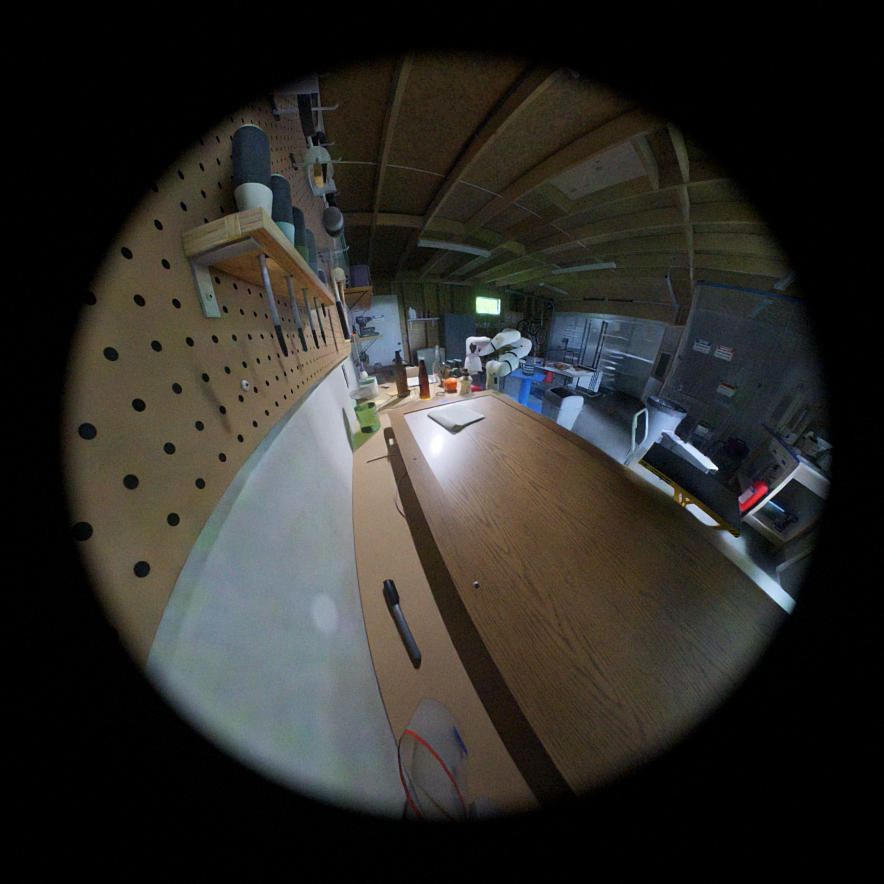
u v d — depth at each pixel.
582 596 0.160
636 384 3.289
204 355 0.057
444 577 0.249
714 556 0.111
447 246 1.772
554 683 0.082
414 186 0.817
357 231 1.368
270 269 0.089
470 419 0.592
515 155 0.463
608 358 3.812
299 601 0.102
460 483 0.368
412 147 0.429
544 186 0.656
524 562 0.220
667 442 1.195
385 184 0.745
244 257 0.058
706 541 0.138
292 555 0.125
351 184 0.661
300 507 0.174
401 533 0.322
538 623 0.146
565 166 0.399
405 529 0.330
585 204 0.700
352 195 0.786
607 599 0.145
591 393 3.122
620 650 0.088
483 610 0.168
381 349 3.021
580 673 0.084
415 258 2.480
